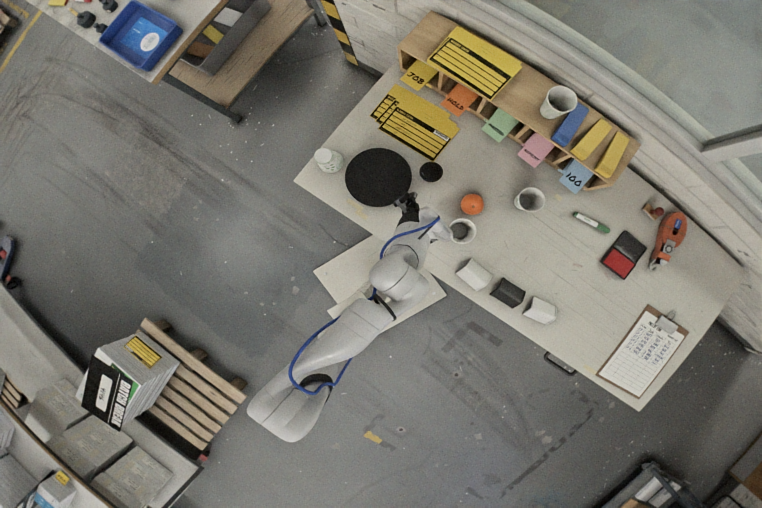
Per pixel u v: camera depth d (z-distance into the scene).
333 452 2.209
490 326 2.100
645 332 1.178
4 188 2.394
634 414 2.034
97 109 2.282
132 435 2.128
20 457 1.478
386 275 0.647
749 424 1.946
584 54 0.920
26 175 2.364
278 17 1.924
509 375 2.099
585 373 1.207
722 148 0.805
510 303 1.207
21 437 1.464
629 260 1.169
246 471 2.271
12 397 2.314
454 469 2.146
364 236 2.144
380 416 2.173
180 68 1.985
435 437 2.149
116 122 2.268
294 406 0.597
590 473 2.069
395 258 0.665
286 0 1.917
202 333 2.254
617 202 1.179
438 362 2.132
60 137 2.320
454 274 1.236
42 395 1.889
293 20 1.917
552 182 1.198
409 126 1.231
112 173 2.280
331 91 2.133
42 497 1.315
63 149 2.319
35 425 1.896
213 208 2.218
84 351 2.356
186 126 2.219
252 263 2.207
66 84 2.307
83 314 2.342
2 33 2.385
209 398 2.270
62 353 2.164
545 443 2.091
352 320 0.638
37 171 2.350
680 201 1.157
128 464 1.943
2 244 2.327
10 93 2.373
